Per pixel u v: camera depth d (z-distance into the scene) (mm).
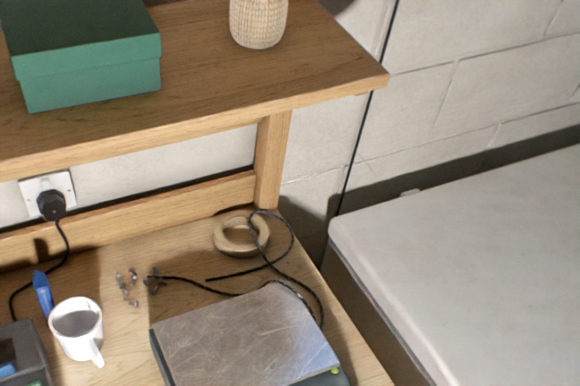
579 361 1073
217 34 791
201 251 1148
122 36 638
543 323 1123
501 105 1402
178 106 688
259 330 939
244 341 924
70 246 1107
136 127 660
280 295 985
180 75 727
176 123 669
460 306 1140
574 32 1310
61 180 990
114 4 680
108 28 647
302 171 1285
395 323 1153
